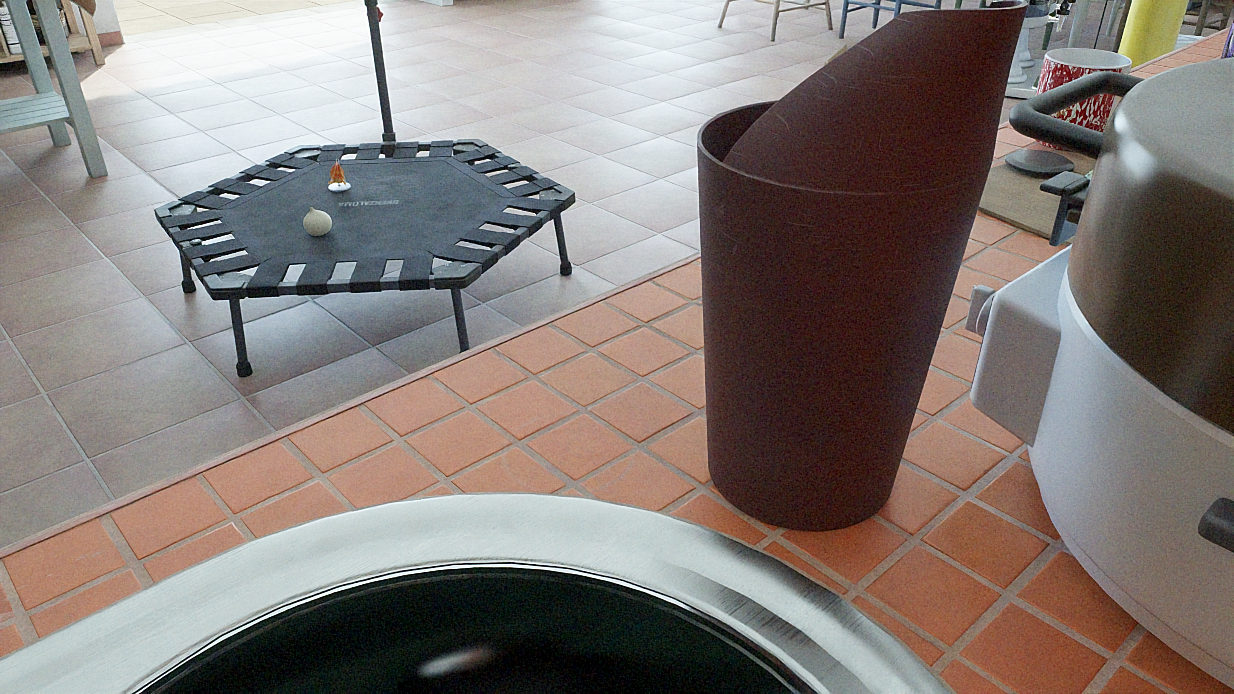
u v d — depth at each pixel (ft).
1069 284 1.487
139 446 6.853
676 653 1.545
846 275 1.300
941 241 1.305
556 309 8.612
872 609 1.460
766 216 1.296
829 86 1.190
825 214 1.252
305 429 1.888
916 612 1.455
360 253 7.731
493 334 8.224
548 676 1.684
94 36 16.315
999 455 1.795
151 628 1.452
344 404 1.968
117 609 1.463
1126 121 1.346
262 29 18.964
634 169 11.786
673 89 14.909
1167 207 1.189
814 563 1.552
